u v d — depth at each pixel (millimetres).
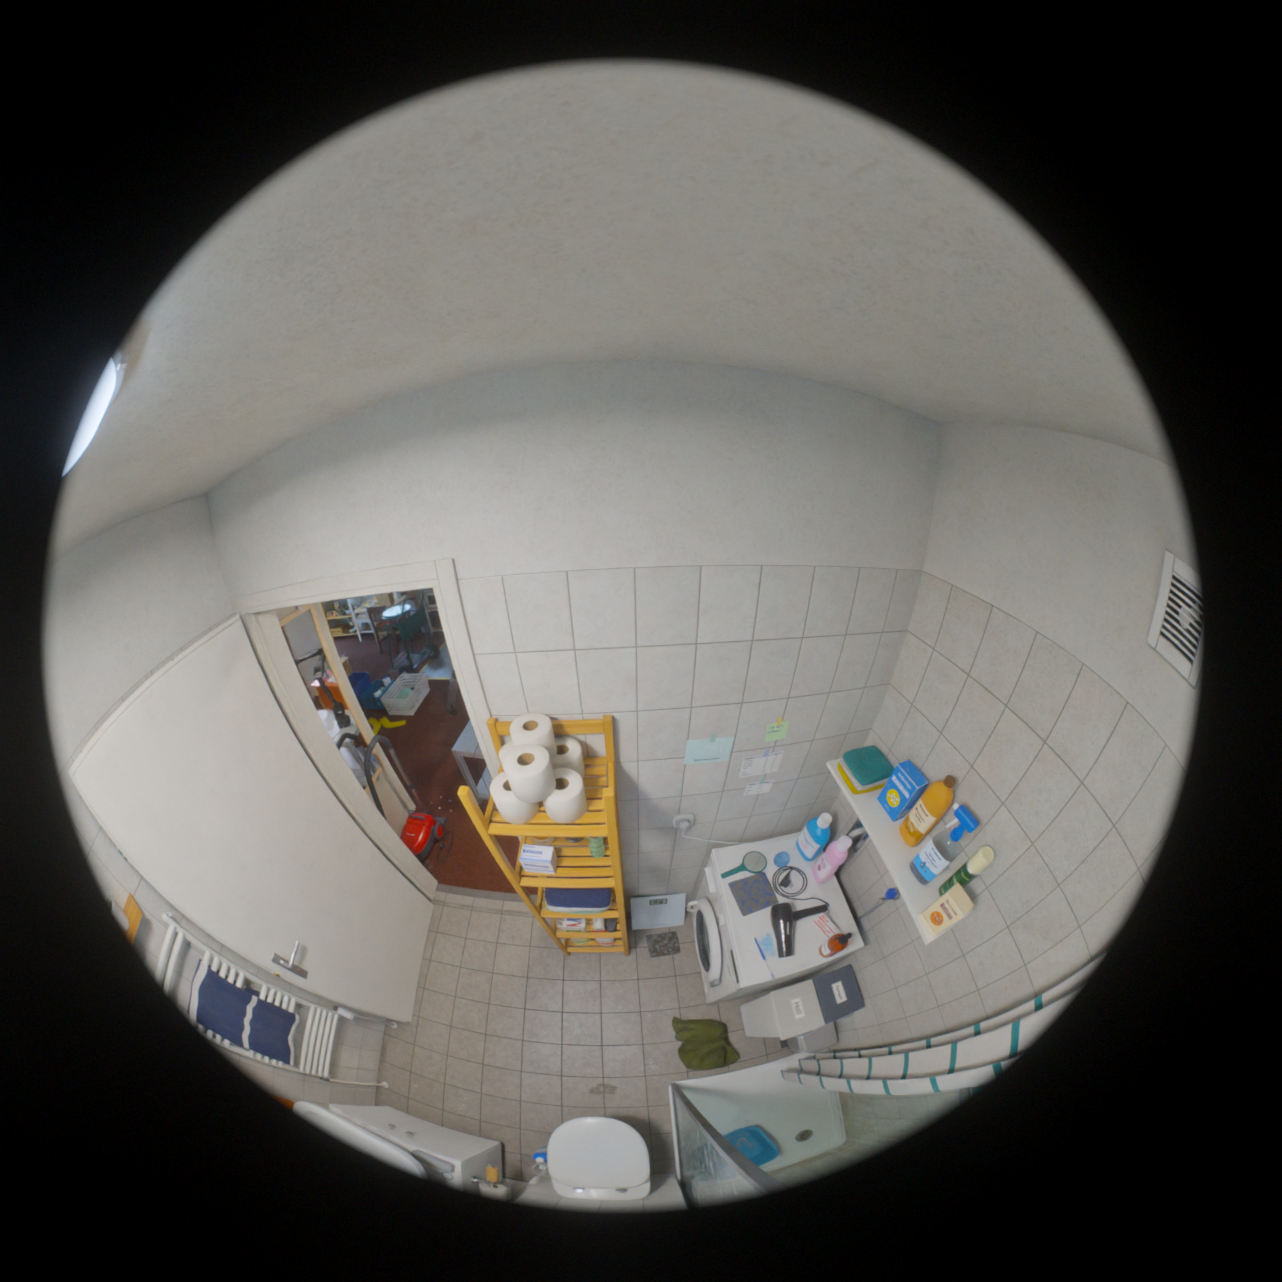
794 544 735
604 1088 621
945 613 691
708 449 640
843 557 750
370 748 1609
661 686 890
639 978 1234
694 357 527
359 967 735
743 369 560
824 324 302
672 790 1084
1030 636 407
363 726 1754
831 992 691
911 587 791
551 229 156
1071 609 284
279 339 159
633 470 657
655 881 1418
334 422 538
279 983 353
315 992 439
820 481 668
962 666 631
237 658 658
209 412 185
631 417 608
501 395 570
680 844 1255
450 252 157
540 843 1006
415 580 721
